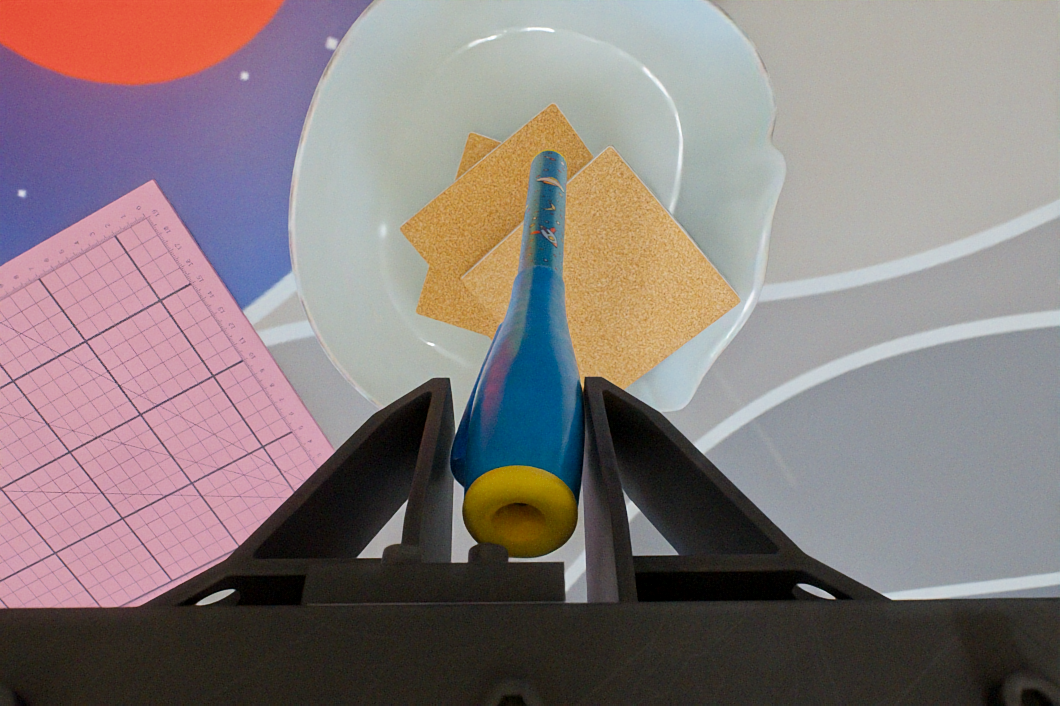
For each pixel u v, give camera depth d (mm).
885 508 471
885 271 423
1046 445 461
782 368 439
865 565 483
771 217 361
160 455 439
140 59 376
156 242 401
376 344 405
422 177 393
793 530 473
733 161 372
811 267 421
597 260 366
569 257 367
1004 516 475
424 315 405
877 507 470
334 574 66
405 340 416
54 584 463
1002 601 61
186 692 56
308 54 378
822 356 438
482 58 376
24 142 386
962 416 453
